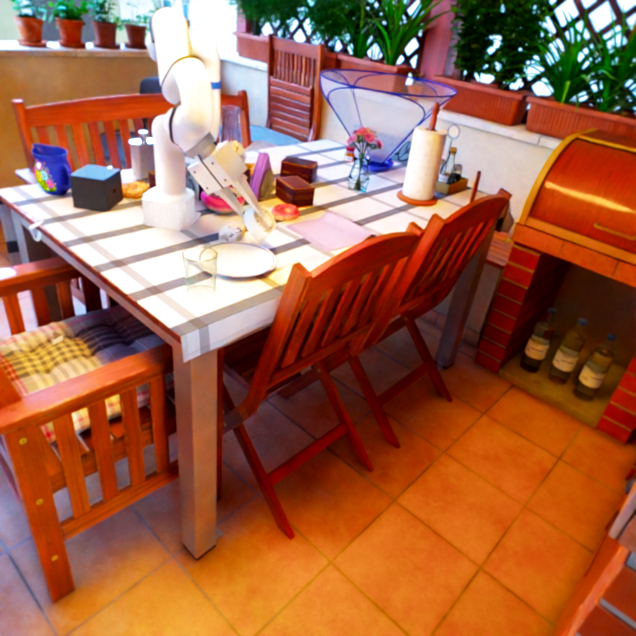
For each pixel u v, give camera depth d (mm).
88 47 3177
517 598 1473
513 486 1822
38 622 1280
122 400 1185
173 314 1082
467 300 2170
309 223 1577
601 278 2417
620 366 2477
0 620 1274
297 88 3192
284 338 1212
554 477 1880
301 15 3191
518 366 2380
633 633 580
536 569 1558
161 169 1391
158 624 1307
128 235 1374
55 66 3007
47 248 1639
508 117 2508
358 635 1339
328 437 1751
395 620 1382
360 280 1310
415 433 1991
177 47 1156
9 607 1301
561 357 2233
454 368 2379
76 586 1363
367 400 1934
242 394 2068
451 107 2690
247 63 3502
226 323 1099
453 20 2683
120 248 1306
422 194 1829
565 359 2222
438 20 2736
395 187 1989
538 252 2046
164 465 1389
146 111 2372
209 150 1208
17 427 992
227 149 1210
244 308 1132
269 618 1350
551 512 1745
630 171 1844
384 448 1906
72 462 1163
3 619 1277
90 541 1473
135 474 1325
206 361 1121
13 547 1433
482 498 1762
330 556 1518
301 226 1550
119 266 1228
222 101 2653
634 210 1792
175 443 1814
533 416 2155
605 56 2122
